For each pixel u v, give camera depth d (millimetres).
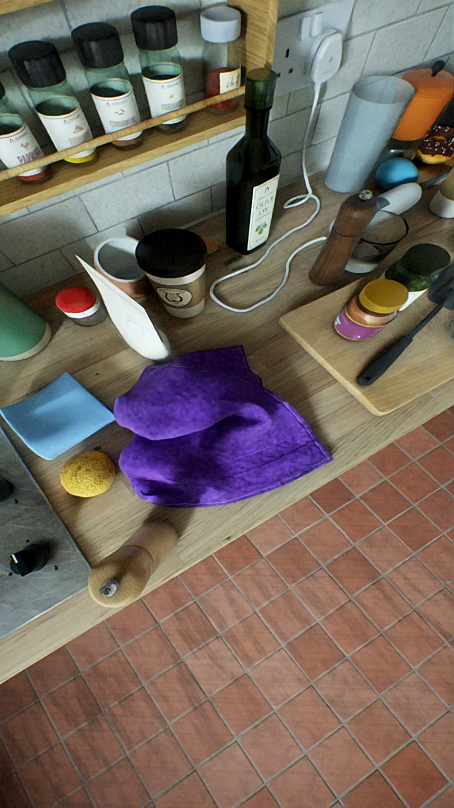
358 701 1032
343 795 955
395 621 1109
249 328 522
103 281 365
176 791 964
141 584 255
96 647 1098
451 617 1109
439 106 523
